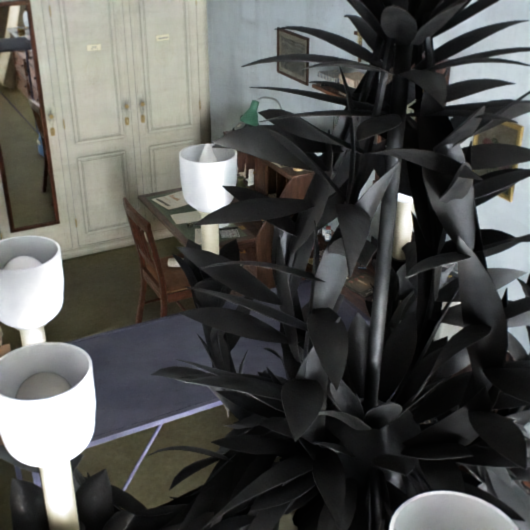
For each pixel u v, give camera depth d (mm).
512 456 608
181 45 5476
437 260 625
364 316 3055
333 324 652
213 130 5831
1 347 3963
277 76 4738
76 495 686
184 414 2525
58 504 617
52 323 4981
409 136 741
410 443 802
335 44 679
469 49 3194
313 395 661
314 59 642
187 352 2830
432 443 777
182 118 5717
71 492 622
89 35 5145
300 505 823
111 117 5456
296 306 879
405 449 800
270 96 4878
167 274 4609
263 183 4748
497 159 749
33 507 658
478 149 761
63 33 5054
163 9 5307
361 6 623
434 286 849
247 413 1082
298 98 4563
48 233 5603
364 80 704
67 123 5328
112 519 653
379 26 633
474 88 694
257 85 5009
